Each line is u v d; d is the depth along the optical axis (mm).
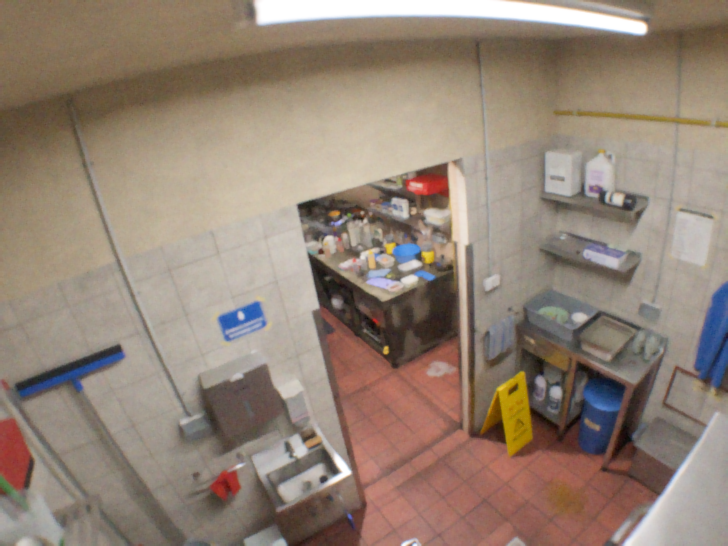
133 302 1390
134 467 1564
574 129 2268
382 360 3925
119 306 1366
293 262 1694
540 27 1507
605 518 2033
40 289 1195
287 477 1939
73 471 1413
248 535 2037
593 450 2471
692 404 2049
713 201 1665
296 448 2002
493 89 1988
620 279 2327
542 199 2477
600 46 1905
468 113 1947
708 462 526
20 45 493
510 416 2593
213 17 699
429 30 1406
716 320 1785
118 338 1394
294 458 1942
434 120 1852
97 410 1415
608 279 2409
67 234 1201
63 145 1116
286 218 1618
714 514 451
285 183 1571
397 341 3669
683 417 2124
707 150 1611
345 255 4501
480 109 1981
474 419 2833
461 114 1926
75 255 1234
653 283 2124
